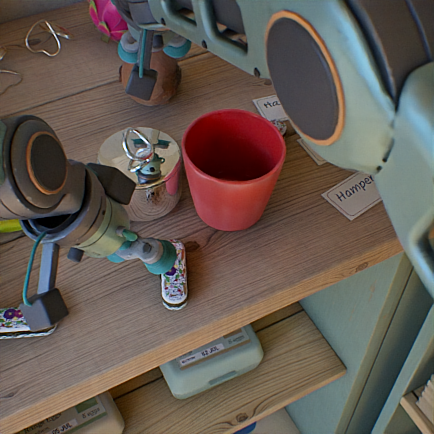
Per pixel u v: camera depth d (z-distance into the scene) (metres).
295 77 0.302
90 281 0.727
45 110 0.886
